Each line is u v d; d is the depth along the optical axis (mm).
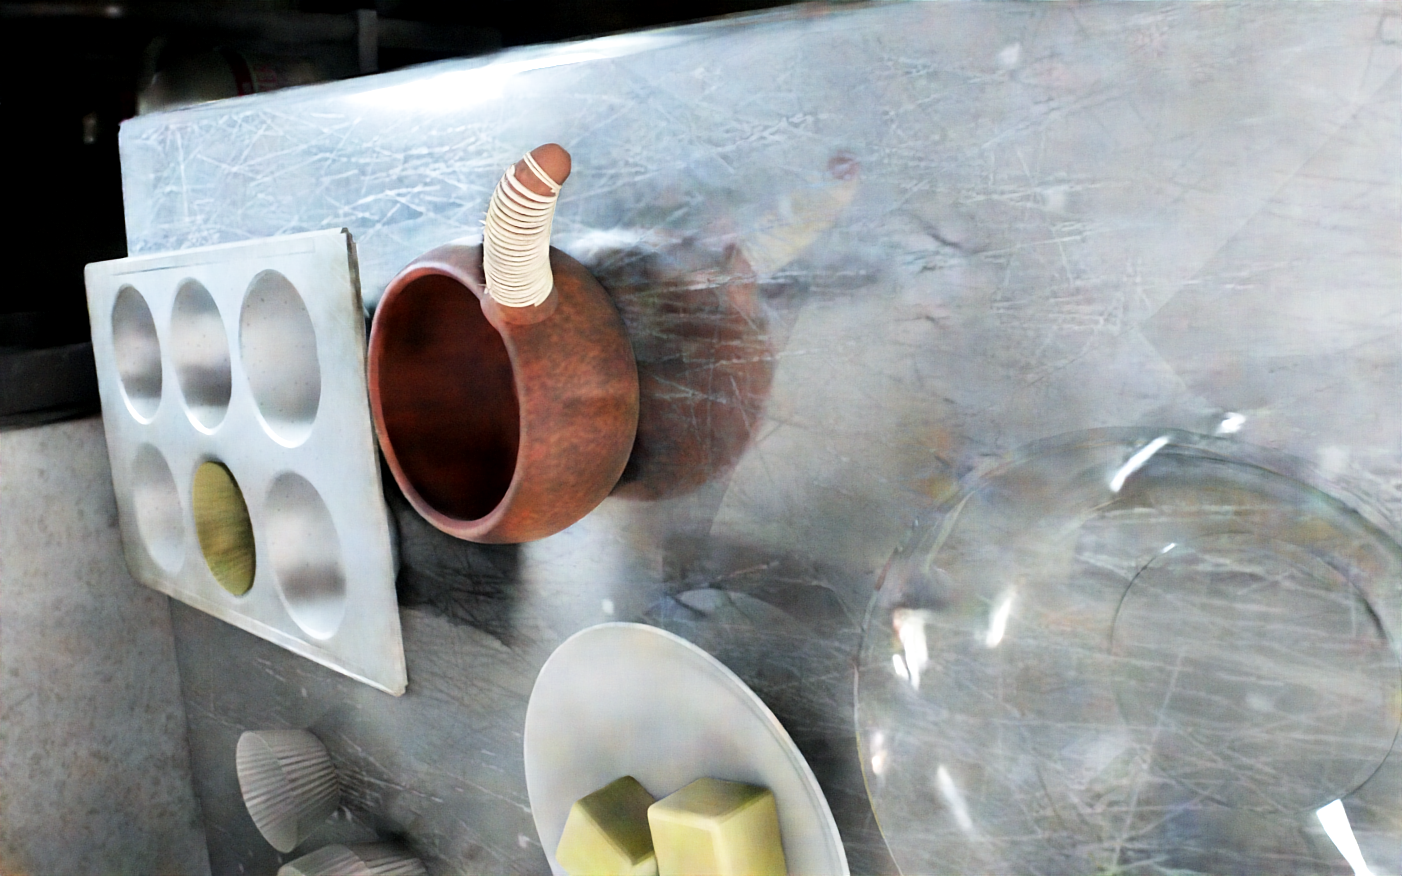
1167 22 240
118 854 768
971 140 277
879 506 315
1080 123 258
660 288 358
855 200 304
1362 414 226
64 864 739
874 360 308
